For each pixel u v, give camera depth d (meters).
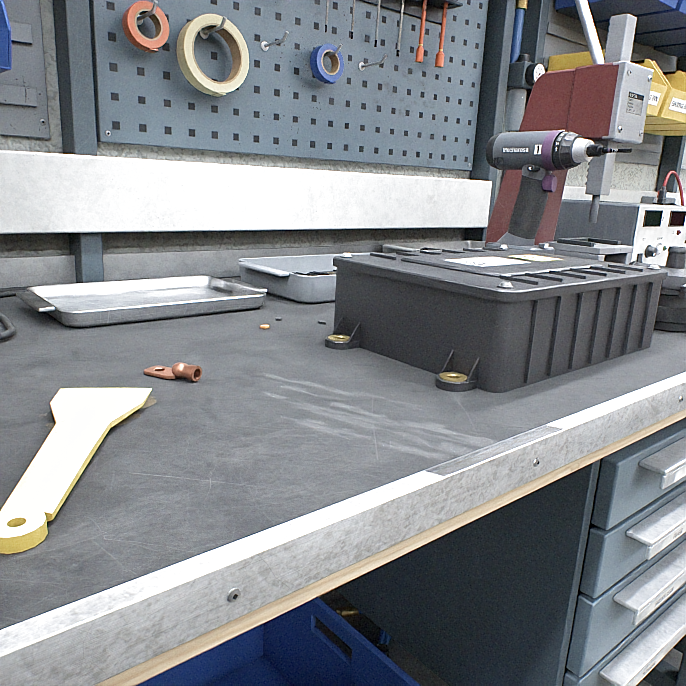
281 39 0.927
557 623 0.685
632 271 0.642
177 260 0.950
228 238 1.031
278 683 1.073
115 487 0.324
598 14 1.433
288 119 1.025
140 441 0.381
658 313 0.767
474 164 1.363
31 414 0.414
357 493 0.331
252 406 0.449
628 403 0.495
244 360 0.560
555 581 0.680
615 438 0.492
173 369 0.495
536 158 0.886
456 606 0.805
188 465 0.353
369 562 0.330
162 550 0.273
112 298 0.780
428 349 0.551
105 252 0.906
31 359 0.531
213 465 0.355
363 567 0.327
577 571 0.662
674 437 0.710
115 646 0.237
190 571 0.258
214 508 0.309
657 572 0.748
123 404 0.411
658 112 1.427
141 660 0.247
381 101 1.143
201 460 0.360
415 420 0.438
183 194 0.885
